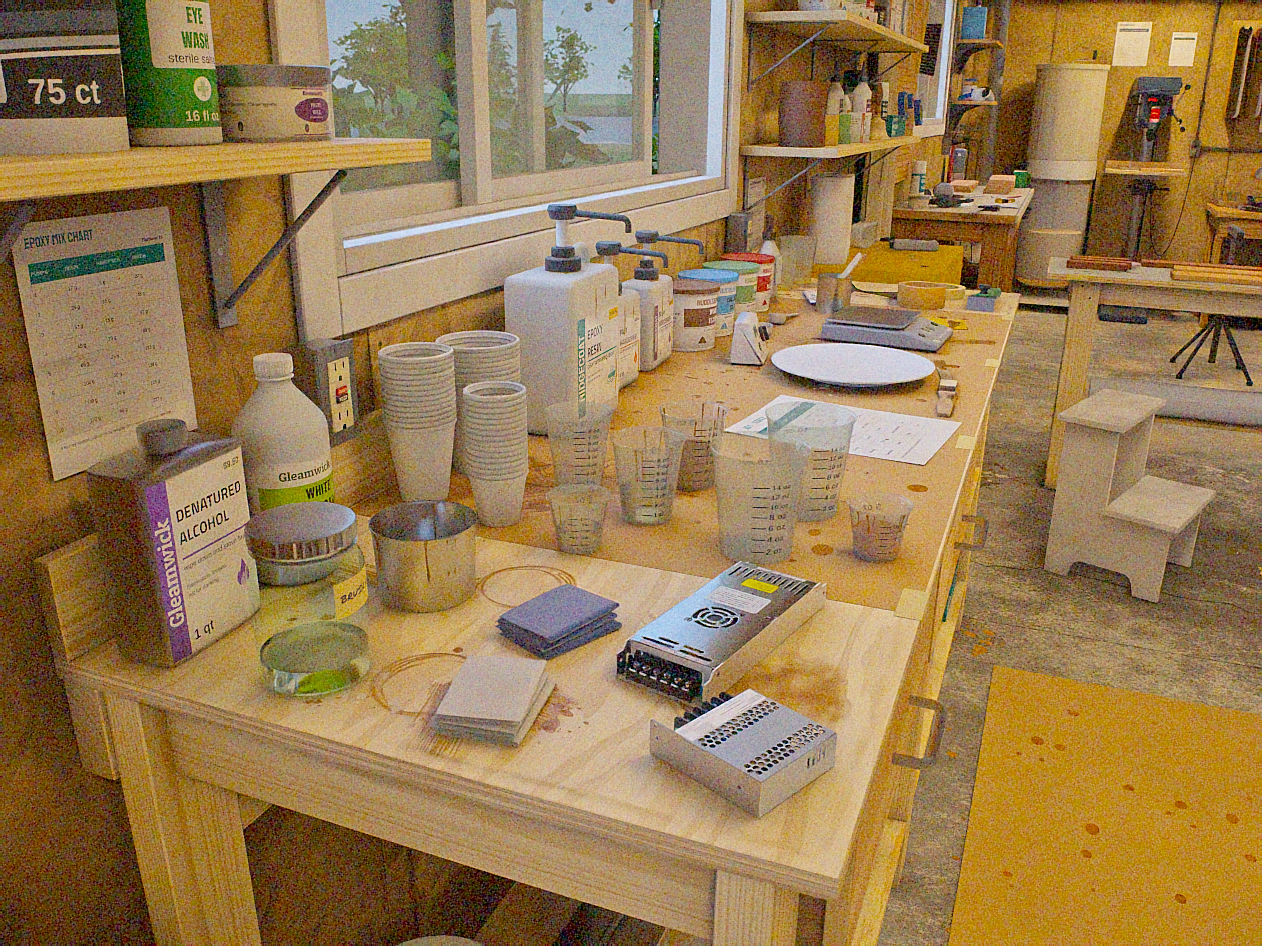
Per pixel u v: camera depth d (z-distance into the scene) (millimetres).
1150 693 2469
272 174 717
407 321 1243
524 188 1602
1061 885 1846
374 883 1341
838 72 2956
